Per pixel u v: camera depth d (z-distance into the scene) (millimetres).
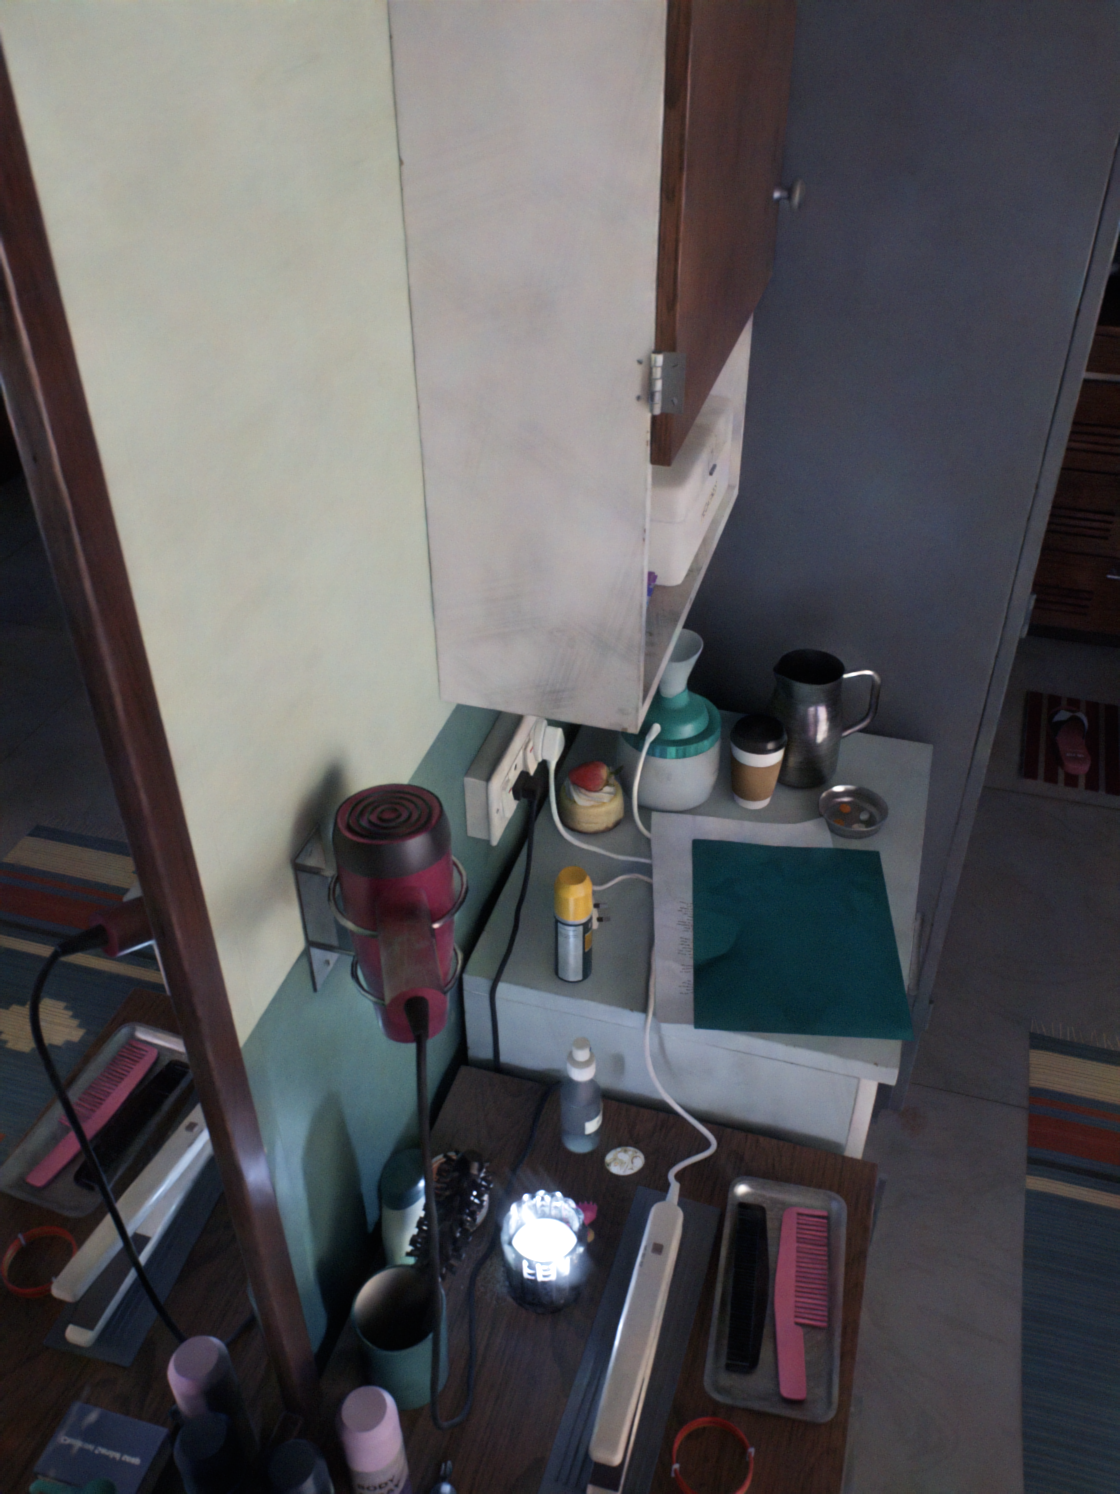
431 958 799
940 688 1630
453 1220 1035
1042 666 3338
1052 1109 2219
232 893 829
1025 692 3243
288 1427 983
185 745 740
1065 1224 2042
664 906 1393
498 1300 1165
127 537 651
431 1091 1343
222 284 696
